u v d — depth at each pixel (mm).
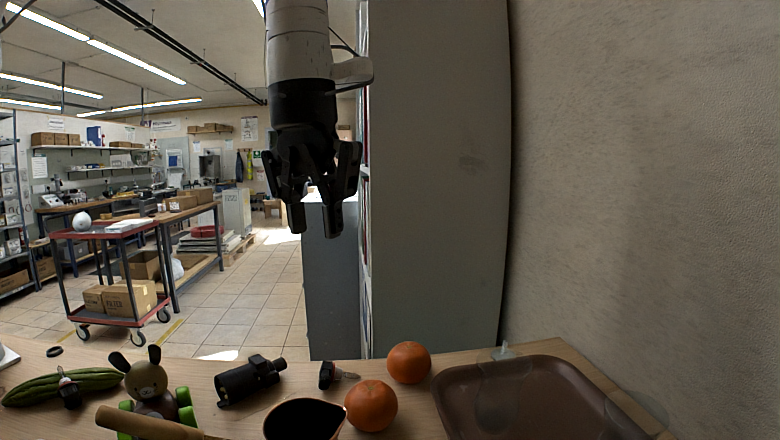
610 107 384
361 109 1211
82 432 262
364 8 1160
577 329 467
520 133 648
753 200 193
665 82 285
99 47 2906
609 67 374
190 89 5788
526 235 642
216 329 2187
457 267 702
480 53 627
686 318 267
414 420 341
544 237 575
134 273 2393
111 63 3644
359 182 1423
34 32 2200
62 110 3227
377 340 717
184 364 431
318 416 274
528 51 581
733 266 214
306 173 341
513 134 679
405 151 650
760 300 181
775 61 151
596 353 415
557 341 483
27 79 3211
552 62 508
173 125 7564
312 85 301
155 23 2787
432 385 378
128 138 4724
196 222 6577
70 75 3701
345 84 346
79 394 322
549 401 344
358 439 313
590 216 444
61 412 281
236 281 3177
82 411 294
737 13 176
